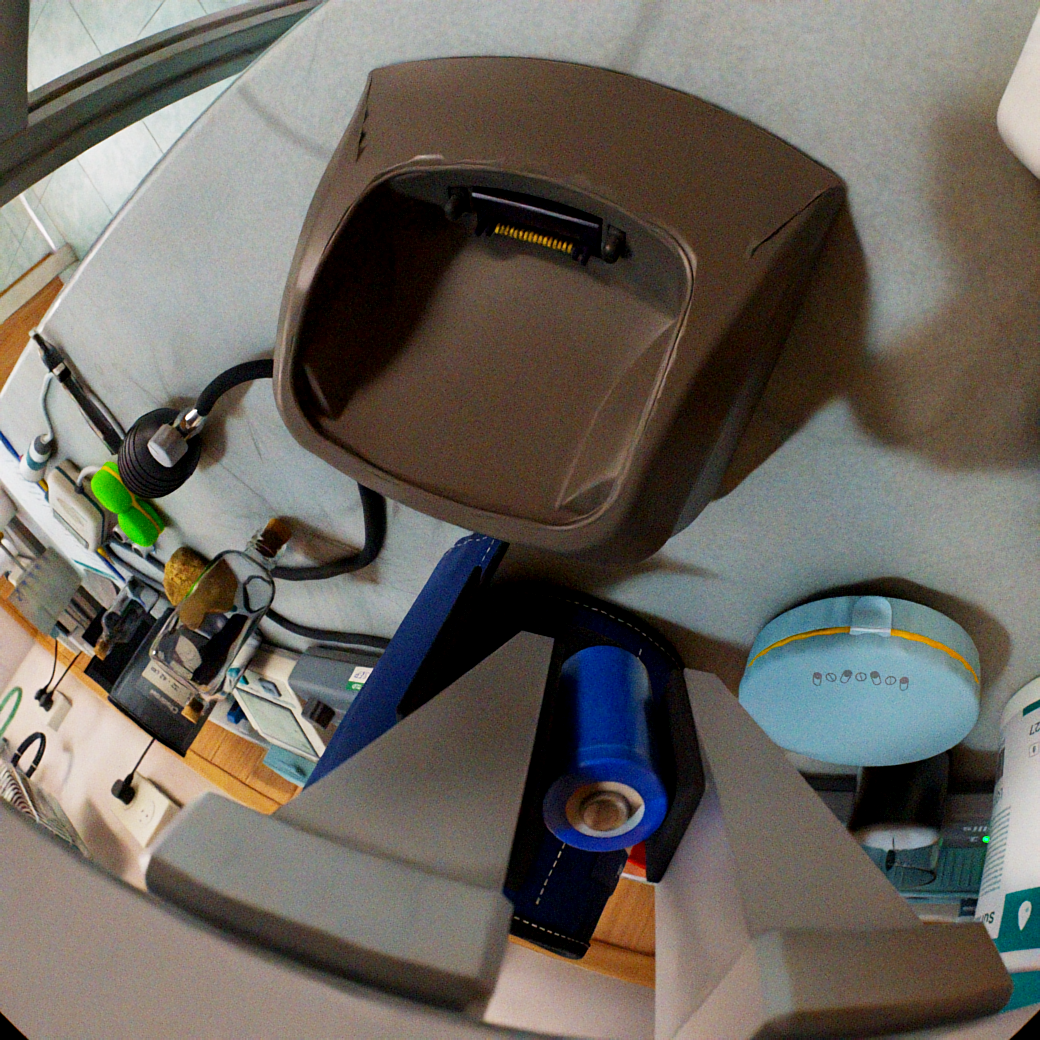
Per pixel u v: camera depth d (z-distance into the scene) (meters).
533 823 0.198
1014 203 0.088
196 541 0.419
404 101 0.115
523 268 0.122
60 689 1.222
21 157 0.213
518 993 0.397
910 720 0.173
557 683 0.089
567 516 0.111
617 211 0.102
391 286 0.126
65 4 0.907
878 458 0.151
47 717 1.079
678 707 0.089
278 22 0.321
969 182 0.091
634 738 0.080
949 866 0.252
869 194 0.104
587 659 0.101
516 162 0.105
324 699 0.421
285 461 0.278
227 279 0.202
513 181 0.107
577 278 0.120
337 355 0.118
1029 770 0.156
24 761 1.065
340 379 0.119
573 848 0.203
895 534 0.166
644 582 0.235
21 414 0.427
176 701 0.574
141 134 1.204
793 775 0.071
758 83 0.098
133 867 0.677
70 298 0.256
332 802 0.052
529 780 0.073
